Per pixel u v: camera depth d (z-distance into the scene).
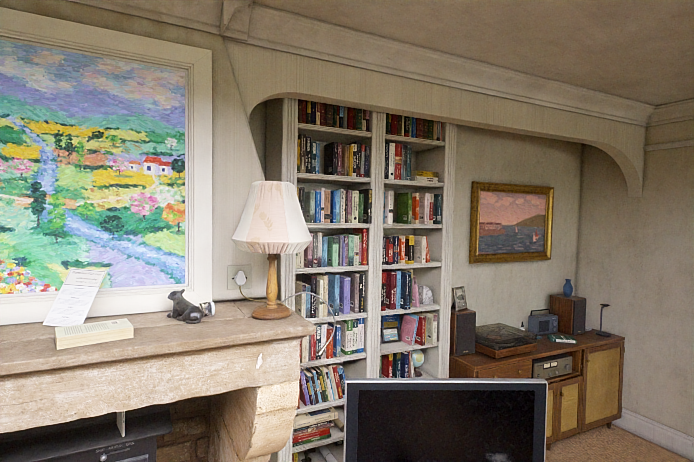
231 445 1.807
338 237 2.354
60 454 1.496
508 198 3.394
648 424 3.330
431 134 2.616
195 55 1.694
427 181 2.624
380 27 1.942
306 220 2.322
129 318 1.534
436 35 2.016
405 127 2.530
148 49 1.614
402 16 1.831
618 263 3.542
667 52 2.184
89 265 1.546
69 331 1.245
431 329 2.677
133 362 1.257
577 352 3.228
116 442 1.576
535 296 3.632
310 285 2.302
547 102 2.776
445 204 2.675
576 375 3.200
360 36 2.000
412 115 2.380
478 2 1.701
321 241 2.311
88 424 1.691
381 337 2.783
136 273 1.618
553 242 3.708
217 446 2.127
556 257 3.737
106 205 1.570
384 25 1.921
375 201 2.428
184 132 1.695
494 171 3.328
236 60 1.836
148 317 1.552
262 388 1.461
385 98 2.204
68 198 1.515
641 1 1.680
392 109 2.254
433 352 2.767
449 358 2.915
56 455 1.490
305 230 1.585
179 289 1.677
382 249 2.488
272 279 1.602
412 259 2.559
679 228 3.149
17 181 1.447
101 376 1.223
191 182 1.693
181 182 1.691
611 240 3.593
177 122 1.683
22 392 1.139
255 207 1.508
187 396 1.339
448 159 2.672
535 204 3.549
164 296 1.645
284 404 1.499
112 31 1.558
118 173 1.587
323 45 1.986
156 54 1.627
